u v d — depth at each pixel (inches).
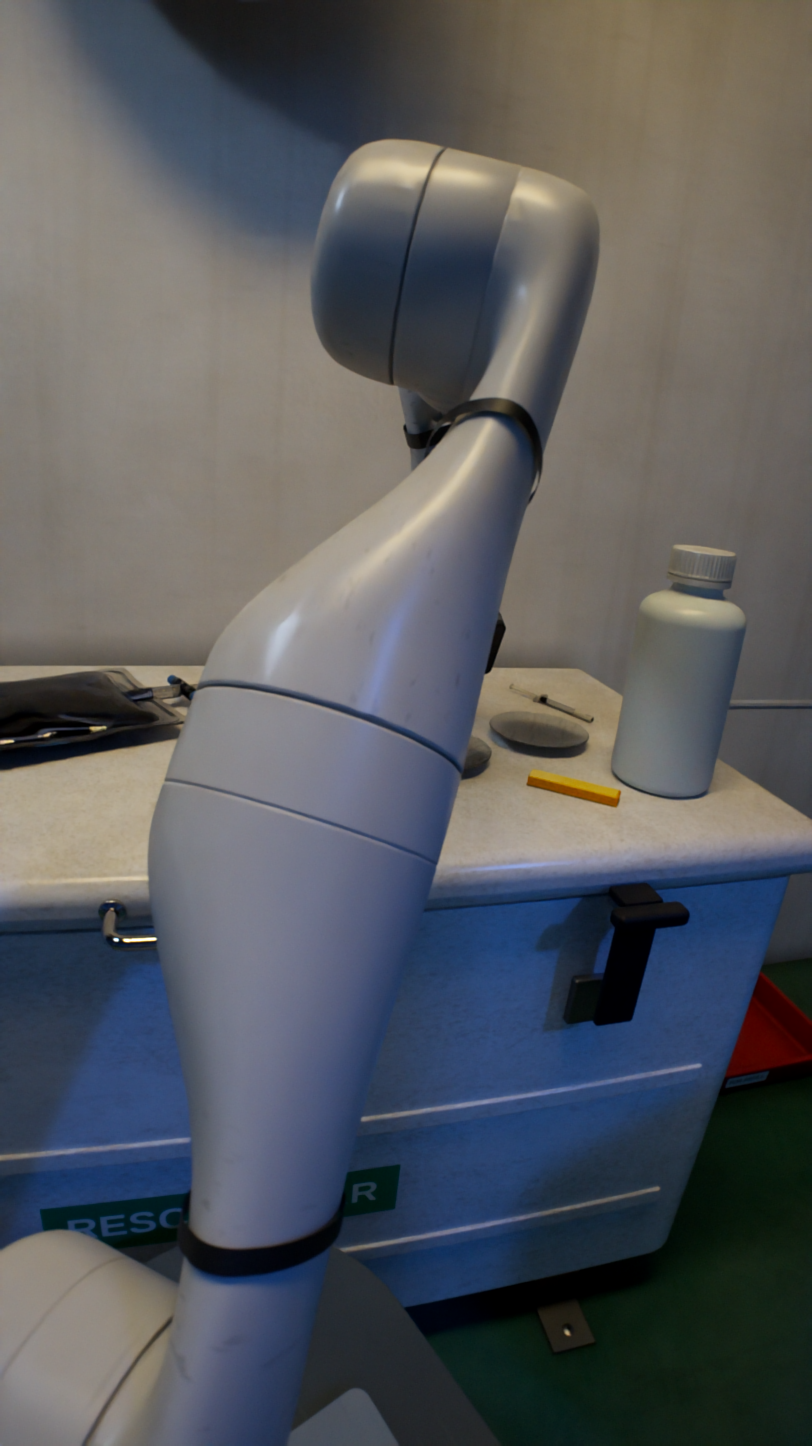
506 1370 28.59
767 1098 43.13
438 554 8.87
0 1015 19.49
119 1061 20.87
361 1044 8.20
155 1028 20.75
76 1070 20.65
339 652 8.37
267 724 8.20
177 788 8.55
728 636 23.69
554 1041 24.58
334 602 8.58
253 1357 6.98
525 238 9.91
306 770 8.03
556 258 9.89
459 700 9.09
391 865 8.30
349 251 10.24
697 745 24.86
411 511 9.08
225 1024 7.48
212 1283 6.90
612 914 20.80
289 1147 7.44
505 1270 28.75
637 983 22.32
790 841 23.63
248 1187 7.17
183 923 7.93
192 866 8.01
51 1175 21.79
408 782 8.44
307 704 8.20
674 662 24.16
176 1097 21.78
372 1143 24.33
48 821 20.91
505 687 36.41
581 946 23.34
